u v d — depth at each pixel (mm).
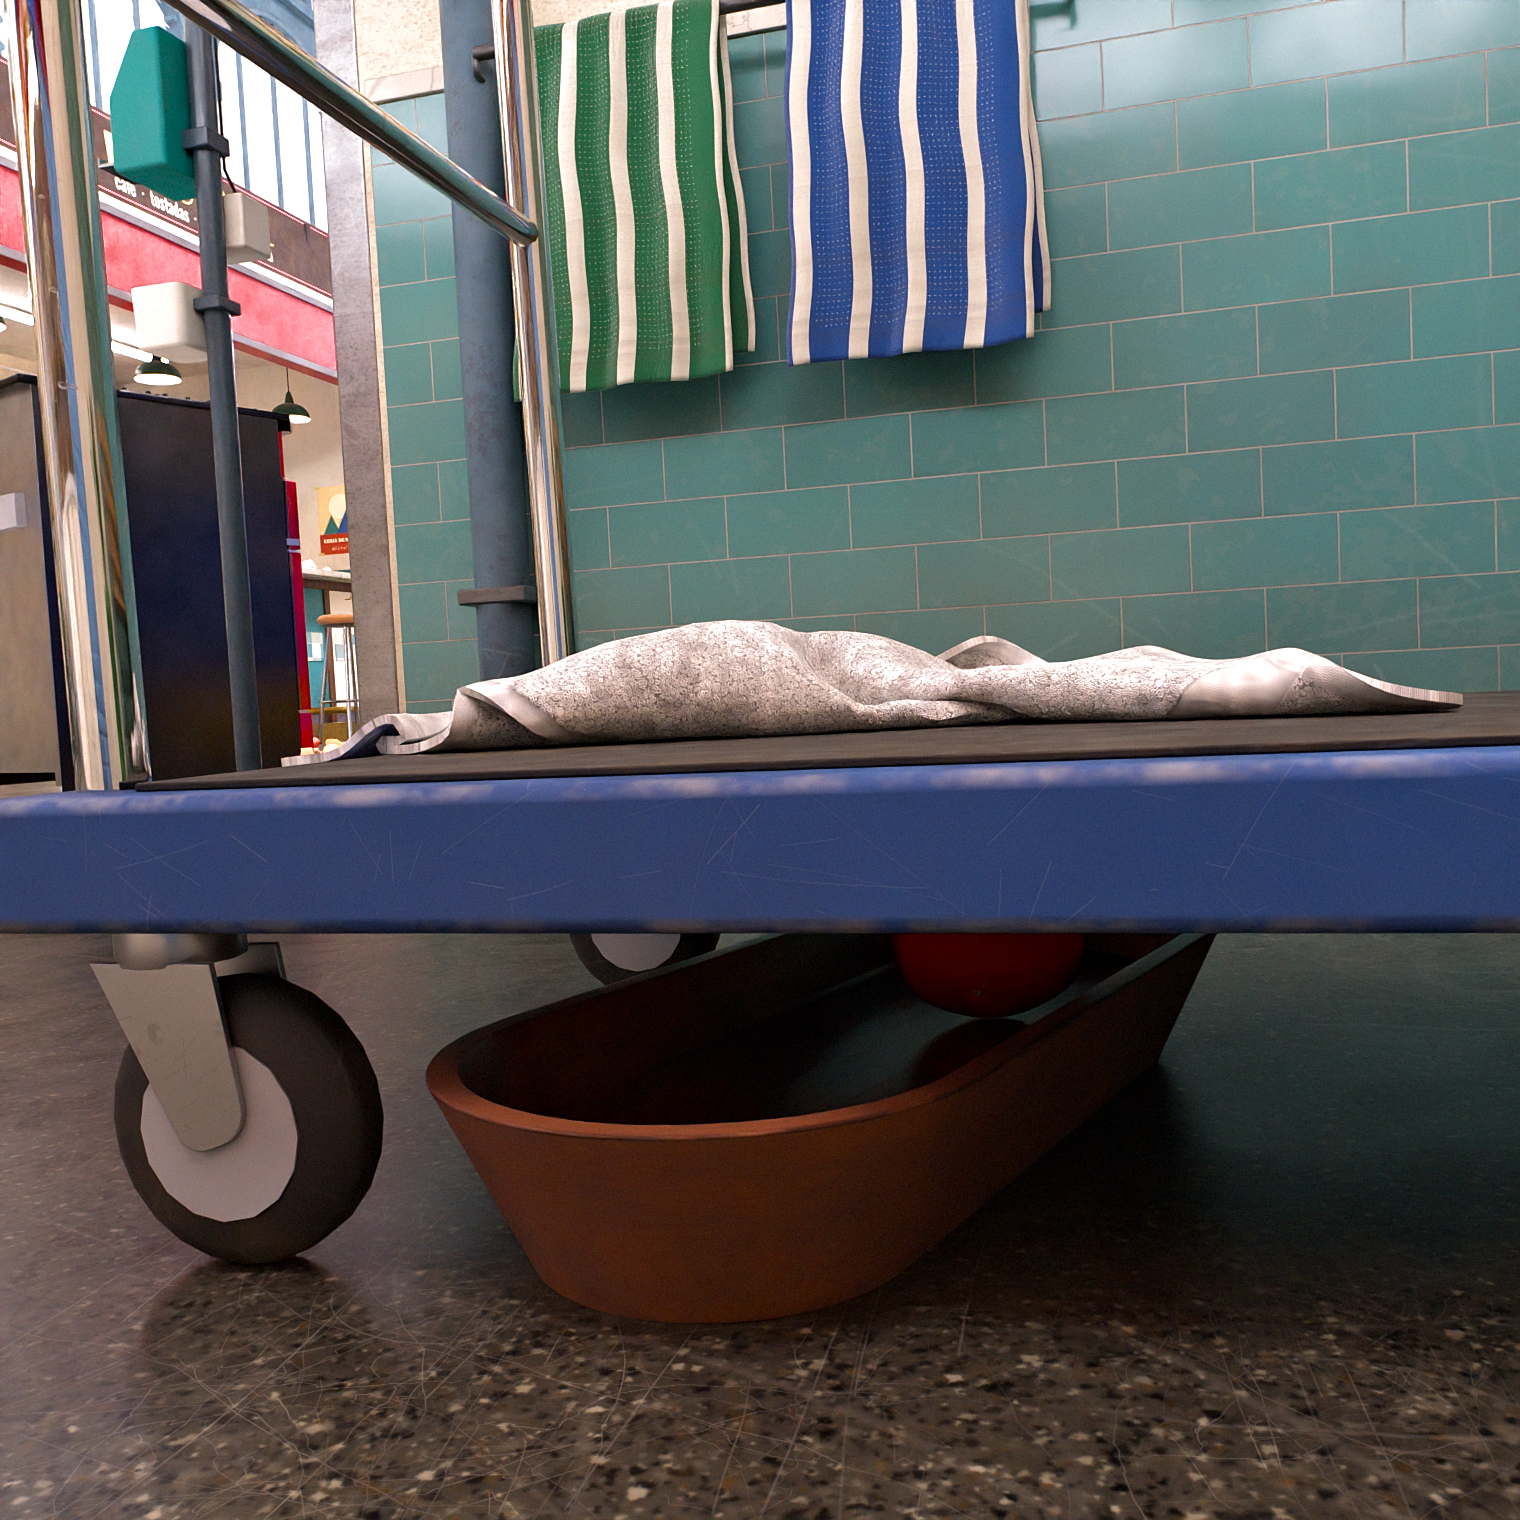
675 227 2021
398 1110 642
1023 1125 488
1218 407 1952
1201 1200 485
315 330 8604
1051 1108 513
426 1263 464
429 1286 445
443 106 2242
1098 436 1998
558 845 392
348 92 635
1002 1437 340
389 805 406
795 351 1982
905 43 1918
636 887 386
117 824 433
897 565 2090
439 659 2309
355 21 2288
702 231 2020
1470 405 1865
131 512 2946
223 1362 400
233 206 2261
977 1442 338
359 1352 402
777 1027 631
